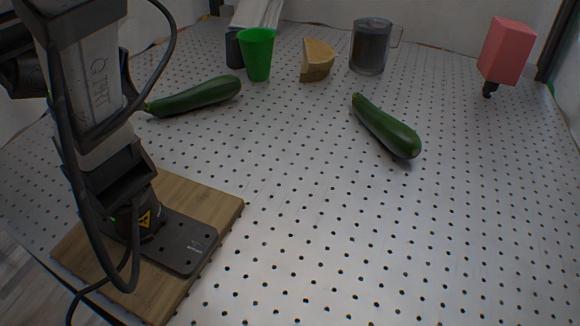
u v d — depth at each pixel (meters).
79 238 0.365
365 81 0.707
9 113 0.535
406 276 0.362
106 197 0.318
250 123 0.577
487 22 0.767
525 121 0.606
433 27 0.852
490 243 0.386
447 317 0.316
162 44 0.869
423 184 0.467
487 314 0.314
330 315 0.323
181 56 0.800
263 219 0.418
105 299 0.325
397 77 0.722
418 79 0.719
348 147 0.529
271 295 0.340
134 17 0.770
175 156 0.508
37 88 0.309
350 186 0.464
